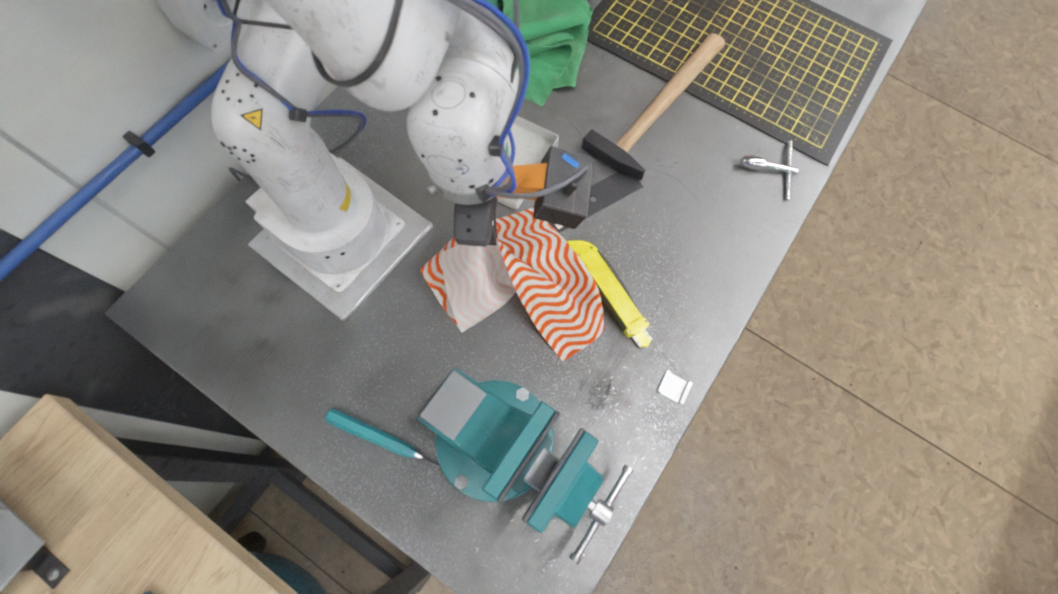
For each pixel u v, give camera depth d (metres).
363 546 1.207
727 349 0.702
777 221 0.771
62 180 0.596
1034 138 1.939
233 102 0.455
